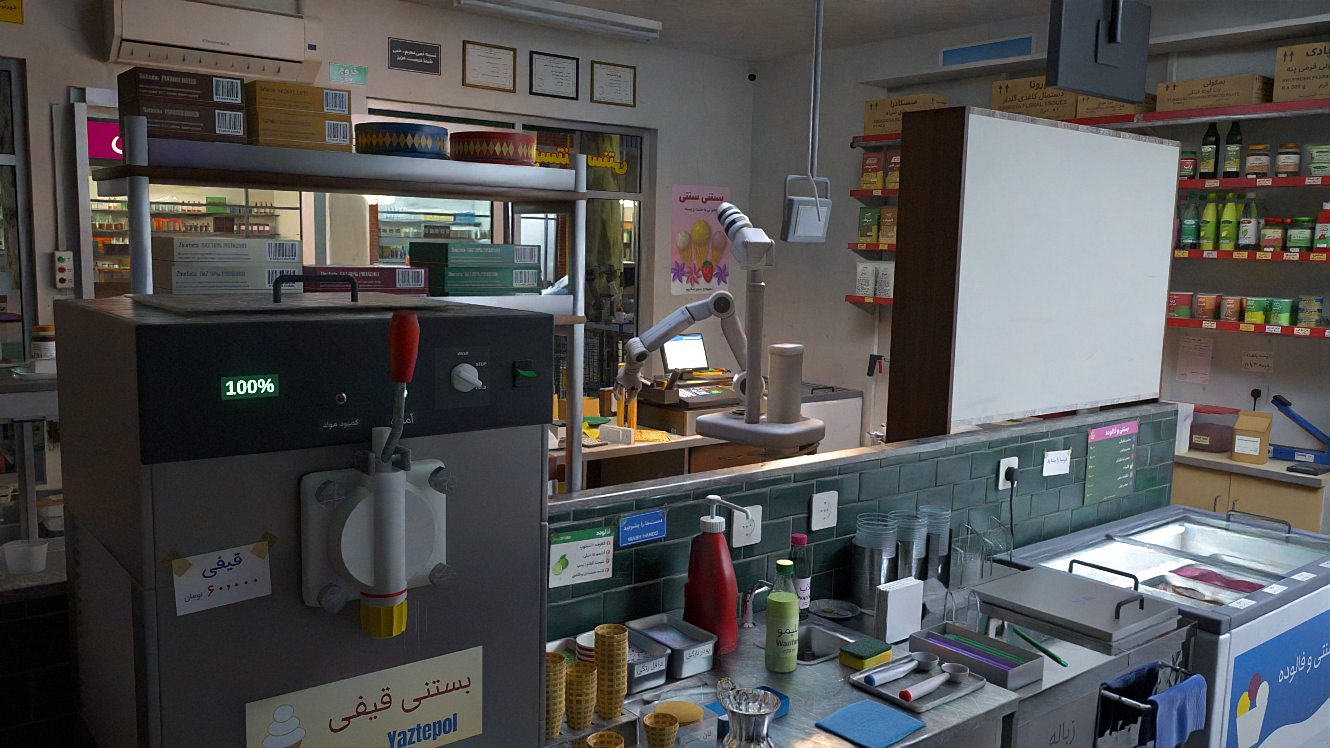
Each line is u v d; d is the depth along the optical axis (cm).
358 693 127.6
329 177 173.7
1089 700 220.6
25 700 148.8
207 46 471.5
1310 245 430.0
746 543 234.0
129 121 154.4
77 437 134.0
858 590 249.6
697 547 217.8
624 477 471.9
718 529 212.2
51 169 457.1
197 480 113.1
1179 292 468.0
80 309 127.8
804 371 684.8
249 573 117.7
